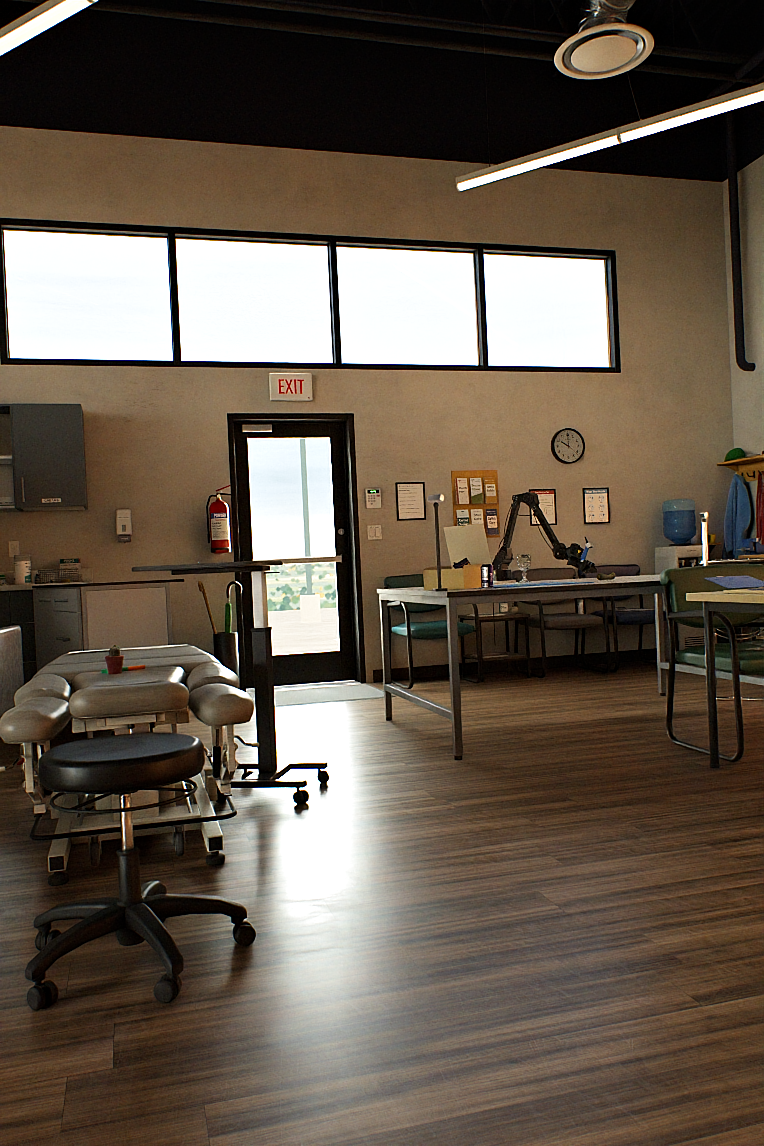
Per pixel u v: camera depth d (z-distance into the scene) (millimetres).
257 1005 1937
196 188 6998
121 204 6851
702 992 1903
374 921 2368
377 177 7380
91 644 5003
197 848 3077
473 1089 1590
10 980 2115
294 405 7192
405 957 2141
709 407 8191
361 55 7349
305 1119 1525
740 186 8004
